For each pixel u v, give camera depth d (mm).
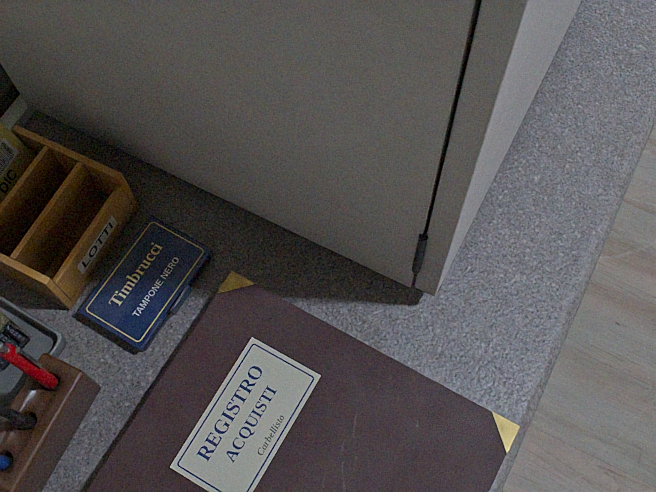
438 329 602
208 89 480
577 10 729
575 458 1526
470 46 344
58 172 636
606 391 1580
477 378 585
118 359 596
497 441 545
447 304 610
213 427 552
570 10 601
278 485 535
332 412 556
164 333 605
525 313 606
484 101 357
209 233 640
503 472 558
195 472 540
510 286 615
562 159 662
